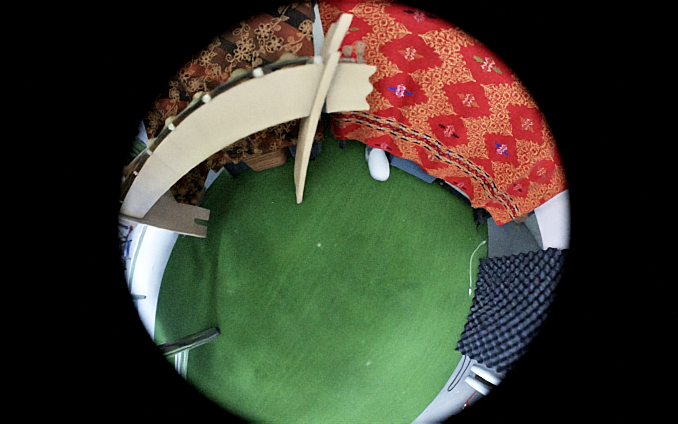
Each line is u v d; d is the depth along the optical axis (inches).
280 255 16.72
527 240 17.08
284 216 19.25
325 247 17.44
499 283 9.64
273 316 12.96
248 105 5.49
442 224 19.17
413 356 10.27
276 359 9.85
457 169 14.51
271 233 18.02
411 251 17.27
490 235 18.35
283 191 21.28
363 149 26.53
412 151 17.33
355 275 15.94
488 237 18.15
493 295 9.53
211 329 8.90
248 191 21.42
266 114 6.92
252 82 4.06
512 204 10.25
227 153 14.43
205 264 14.77
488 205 14.68
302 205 20.11
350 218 19.31
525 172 5.23
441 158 14.18
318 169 23.48
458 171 14.67
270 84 4.83
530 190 6.11
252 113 6.24
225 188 22.02
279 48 4.35
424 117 11.34
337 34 2.68
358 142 27.76
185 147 4.65
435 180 23.60
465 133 9.12
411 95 9.53
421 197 21.39
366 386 8.24
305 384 8.16
